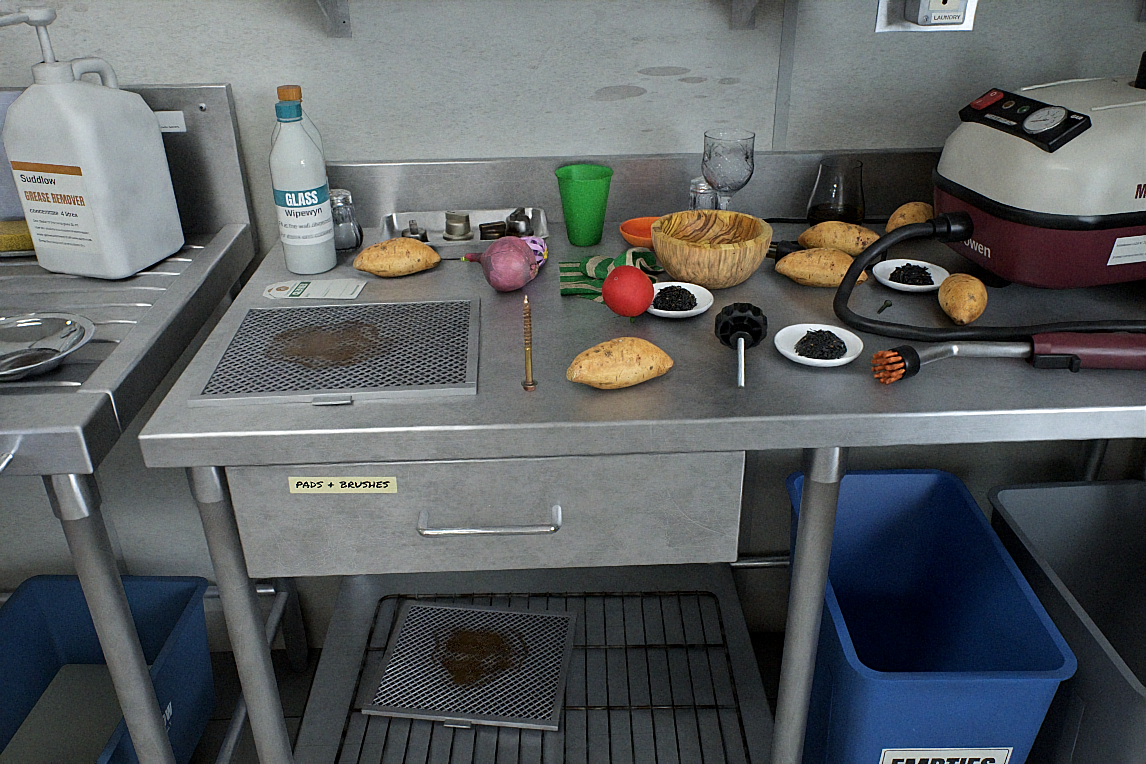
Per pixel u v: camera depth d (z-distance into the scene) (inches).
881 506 58.99
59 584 64.50
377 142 57.79
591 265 50.42
